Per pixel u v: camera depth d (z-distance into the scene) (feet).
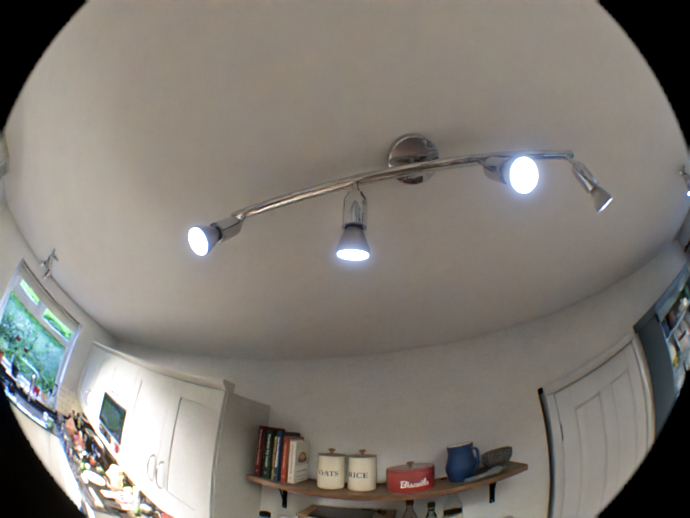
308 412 3.018
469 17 0.528
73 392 2.498
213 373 3.945
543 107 0.793
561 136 0.887
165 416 2.171
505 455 1.367
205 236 0.915
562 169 1.064
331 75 0.885
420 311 2.460
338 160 1.248
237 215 1.319
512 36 0.525
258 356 3.879
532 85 0.716
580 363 1.888
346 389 3.170
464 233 1.610
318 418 2.911
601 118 0.611
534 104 0.803
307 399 3.190
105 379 2.923
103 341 4.886
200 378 2.529
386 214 1.522
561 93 0.662
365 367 3.361
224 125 1.053
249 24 0.625
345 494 1.530
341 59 0.819
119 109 0.777
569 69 0.496
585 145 0.848
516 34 0.503
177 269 2.040
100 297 2.977
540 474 1.077
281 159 1.240
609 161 0.826
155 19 0.389
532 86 0.721
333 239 1.703
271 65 0.826
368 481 1.724
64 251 1.894
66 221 1.419
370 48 0.767
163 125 0.975
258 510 1.712
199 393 2.432
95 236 1.660
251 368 3.863
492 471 1.239
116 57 0.457
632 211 1.049
